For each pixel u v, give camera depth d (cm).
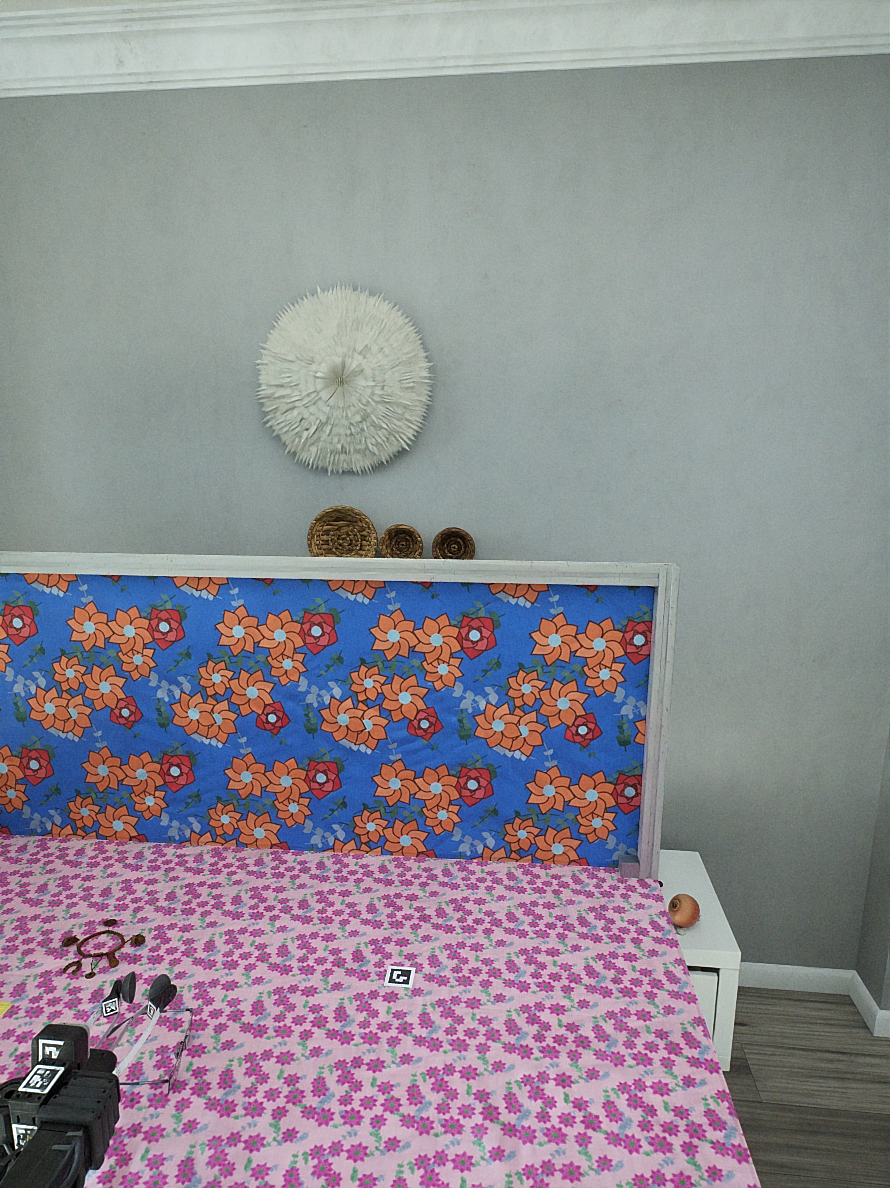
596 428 201.7
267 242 201.3
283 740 167.4
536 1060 114.6
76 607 165.4
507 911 150.8
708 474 201.0
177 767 171.3
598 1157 99.2
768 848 221.0
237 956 137.4
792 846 220.1
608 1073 112.3
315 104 192.8
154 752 171.0
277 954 138.0
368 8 178.4
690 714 215.3
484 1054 115.7
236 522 218.5
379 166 194.2
